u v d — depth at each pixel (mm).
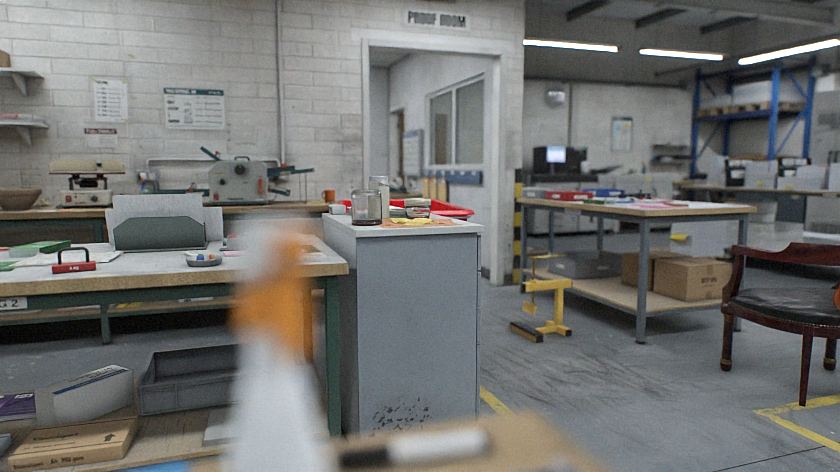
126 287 1571
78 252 1995
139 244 2014
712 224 5962
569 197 4128
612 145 10210
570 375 2928
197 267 1687
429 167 7060
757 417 2431
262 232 268
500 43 4876
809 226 7433
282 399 302
